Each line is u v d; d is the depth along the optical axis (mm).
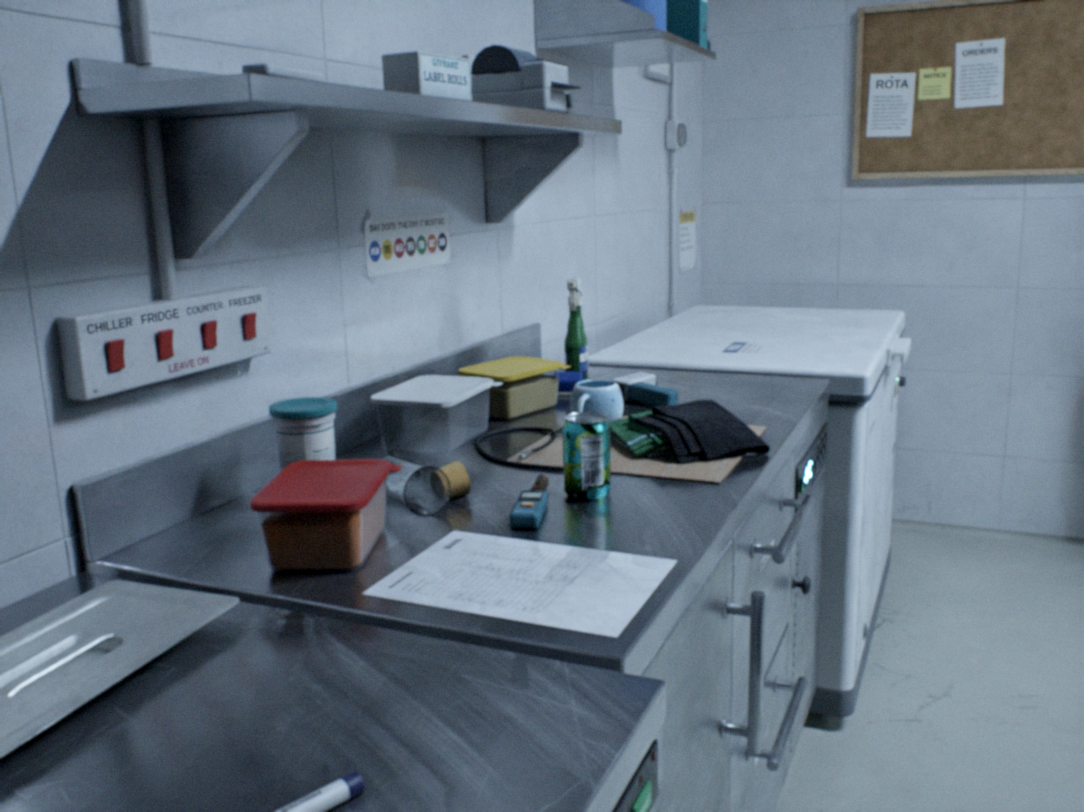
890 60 3338
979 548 3432
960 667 2615
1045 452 3417
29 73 1087
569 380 2021
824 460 2109
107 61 1168
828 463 2202
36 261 1113
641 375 1999
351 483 1181
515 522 1254
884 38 3330
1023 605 2973
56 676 905
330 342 1635
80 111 1145
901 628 2851
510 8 2158
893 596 3068
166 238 1258
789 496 1742
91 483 1180
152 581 1151
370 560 1169
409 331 1861
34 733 770
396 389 1691
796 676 1952
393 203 1782
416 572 1127
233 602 1005
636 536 1222
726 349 2453
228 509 1371
